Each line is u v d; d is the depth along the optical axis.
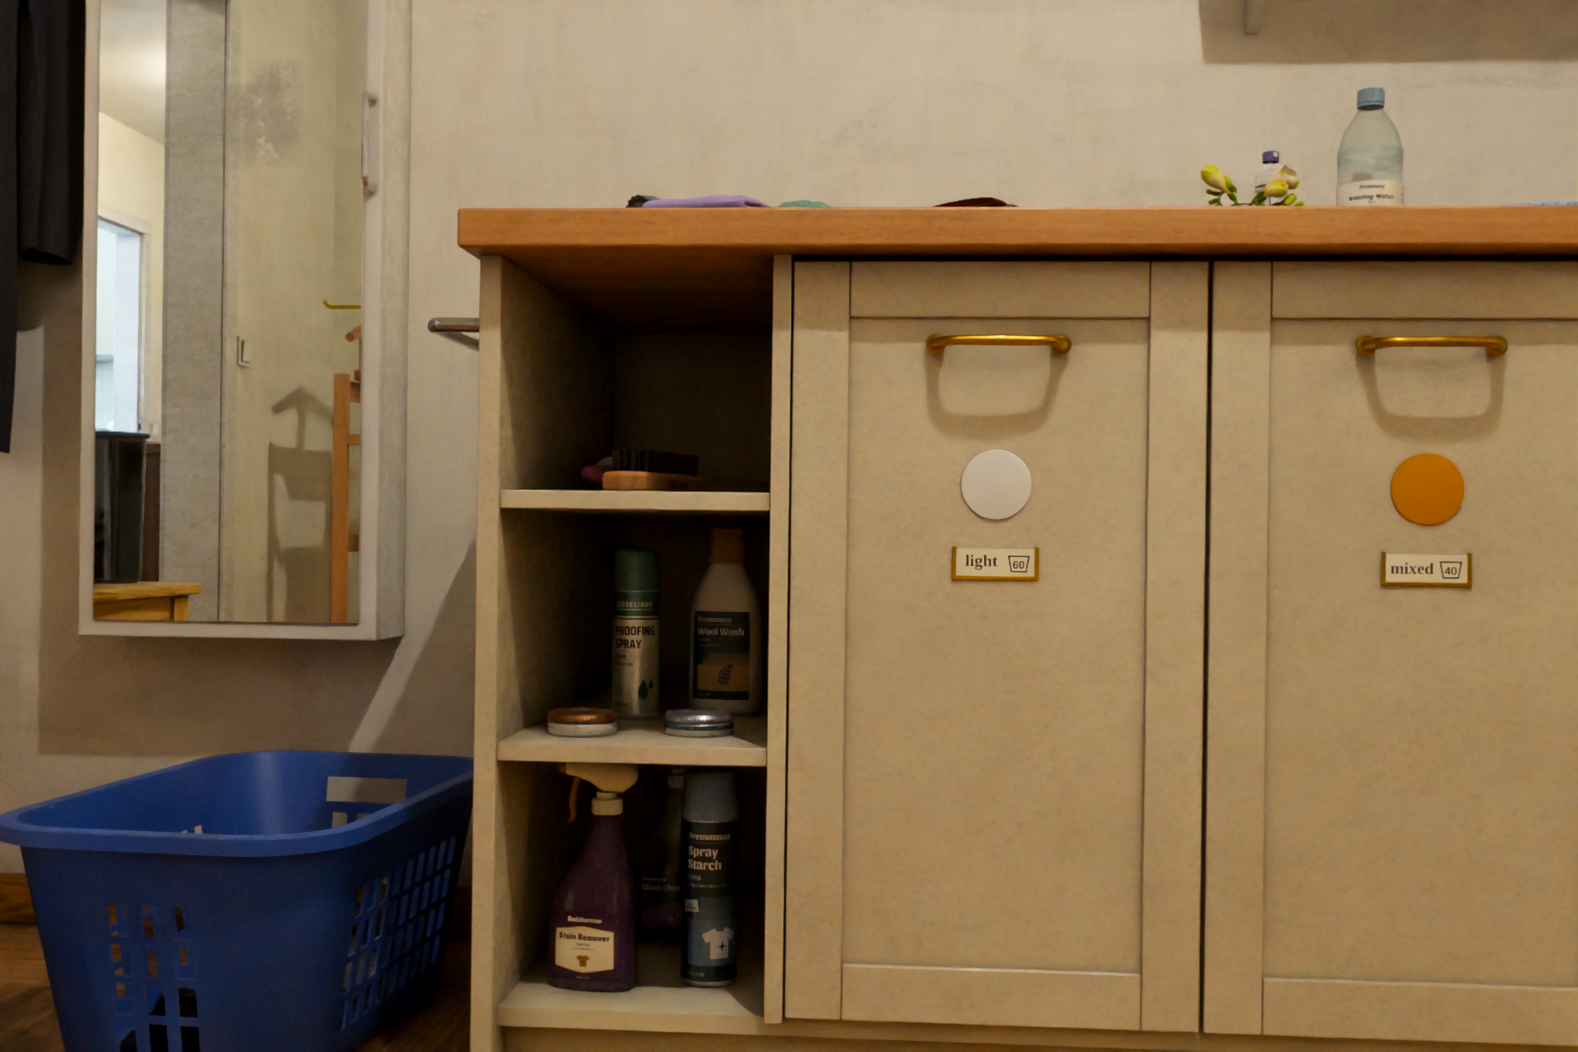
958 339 1.482
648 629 1.762
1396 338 1.453
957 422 1.524
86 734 2.246
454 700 2.206
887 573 1.529
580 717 1.601
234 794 2.053
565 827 1.885
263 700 2.226
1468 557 1.486
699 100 2.180
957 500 1.524
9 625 2.254
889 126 2.161
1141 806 1.511
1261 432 1.496
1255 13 2.084
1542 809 1.483
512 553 1.610
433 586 2.208
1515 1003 1.479
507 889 1.607
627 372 2.164
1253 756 1.497
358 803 2.075
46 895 1.575
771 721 1.531
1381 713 1.494
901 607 1.528
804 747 1.529
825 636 1.527
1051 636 1.517
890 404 1.528
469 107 2.204
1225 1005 1.499
